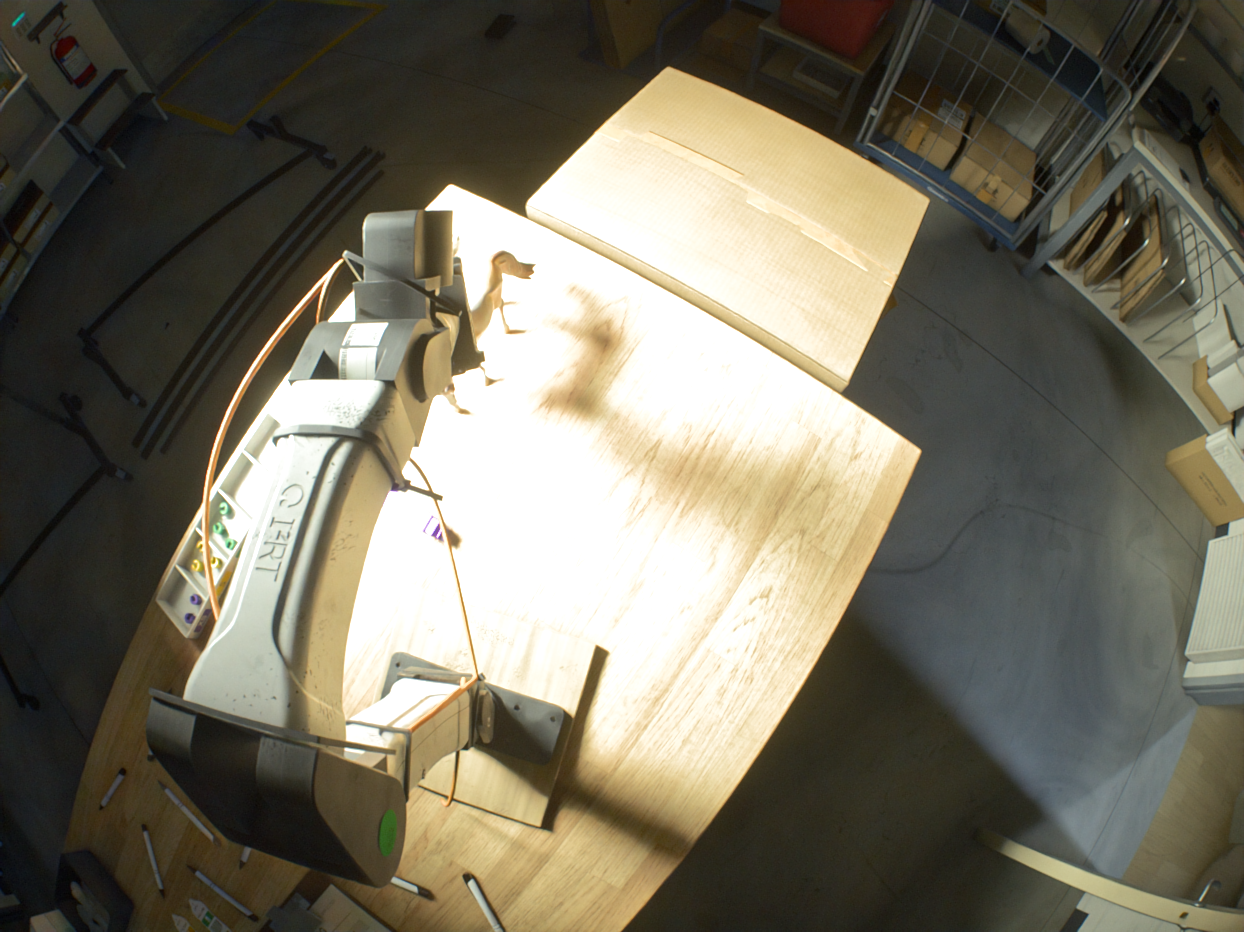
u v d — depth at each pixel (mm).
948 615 1489
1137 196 1520
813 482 678
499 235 772
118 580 1540
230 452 1648
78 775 1335
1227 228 869
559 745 596
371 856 216
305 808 174
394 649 624
